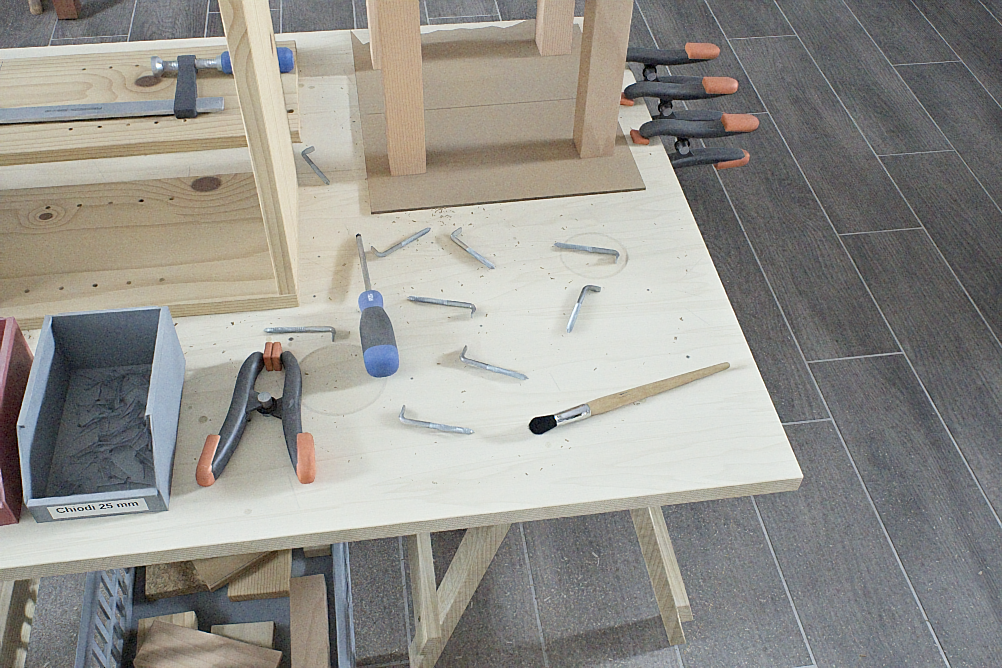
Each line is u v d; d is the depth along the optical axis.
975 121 2.116
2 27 2.282
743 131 1.172
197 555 0.800
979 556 1.392
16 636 1.152
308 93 1.223
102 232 1.014
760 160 2.005
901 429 1.543
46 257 0.986
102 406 0.879
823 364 1.632
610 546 1.390
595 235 1.055
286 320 0.960
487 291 0.994
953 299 1.744
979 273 1.791
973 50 2.312
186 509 0.812
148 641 1.224
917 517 1.434
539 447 0.863
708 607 1.329
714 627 1.310
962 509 1.445
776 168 1.988
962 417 1.563
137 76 1.208
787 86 2.191
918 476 1.483
